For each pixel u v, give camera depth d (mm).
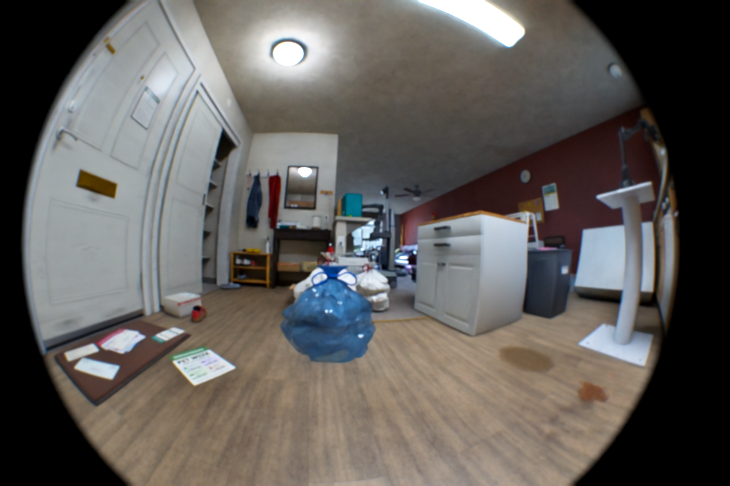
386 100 2139
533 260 1256
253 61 1365
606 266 883
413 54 1334
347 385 650
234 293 2002
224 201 2360
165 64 596
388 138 3096
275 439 339
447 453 276
